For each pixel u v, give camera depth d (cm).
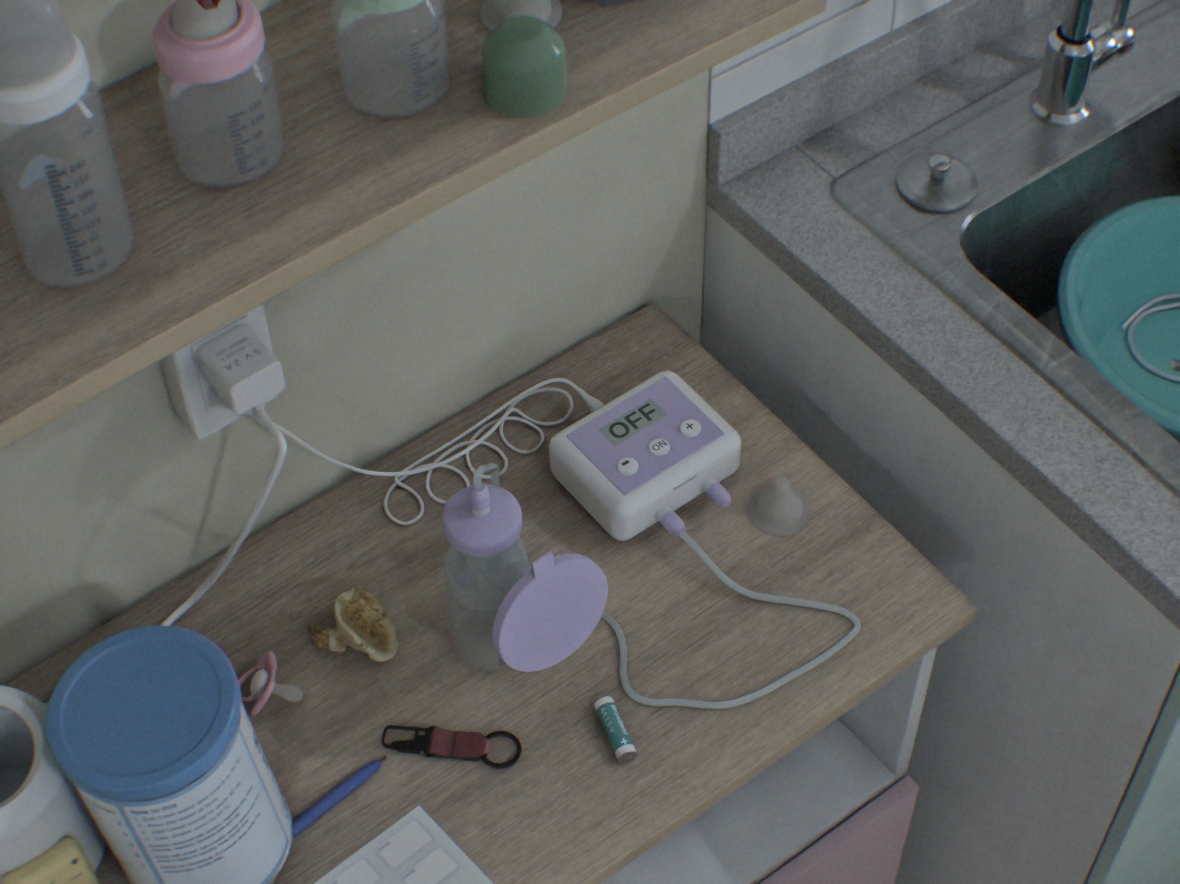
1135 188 170.8
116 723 120.1
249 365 126.7
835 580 147.2
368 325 143.7
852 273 152.2
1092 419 143.4
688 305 169.7
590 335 163.2
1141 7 172.9
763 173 158.9
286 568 147.9
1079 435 142.7
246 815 124.8
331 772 137.5
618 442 148.5
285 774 137.3
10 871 123.8
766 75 154.1
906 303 150.4
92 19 108.3
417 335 148.3
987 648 160.5
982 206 156.6
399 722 139.9
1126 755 150.6
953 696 169.7
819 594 146.5
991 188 157.8
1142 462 140.9
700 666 142.7
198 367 129.1
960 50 167.0
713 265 165.5
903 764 168.4
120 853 125.2
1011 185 158.0
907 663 144.0
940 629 144.6
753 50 150.8
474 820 135.3
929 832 188.0
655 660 143.1
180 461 140.0
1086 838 162.7
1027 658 155.9
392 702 140.9
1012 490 145.2
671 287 166.2
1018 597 152.3
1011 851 175.6
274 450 146.3
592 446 148.3
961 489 151.2
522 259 150.4
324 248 104.3
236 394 126.2
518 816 135.5
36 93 91.6
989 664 161.6
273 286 103.6
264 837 127.8
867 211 155.8
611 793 136.5
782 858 164.4
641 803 136.1
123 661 123.3
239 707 121.0
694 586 146.9
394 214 106.1
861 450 161.1
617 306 162.9
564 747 138.7
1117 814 156.7
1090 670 148.8
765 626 144.8
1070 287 161.0
